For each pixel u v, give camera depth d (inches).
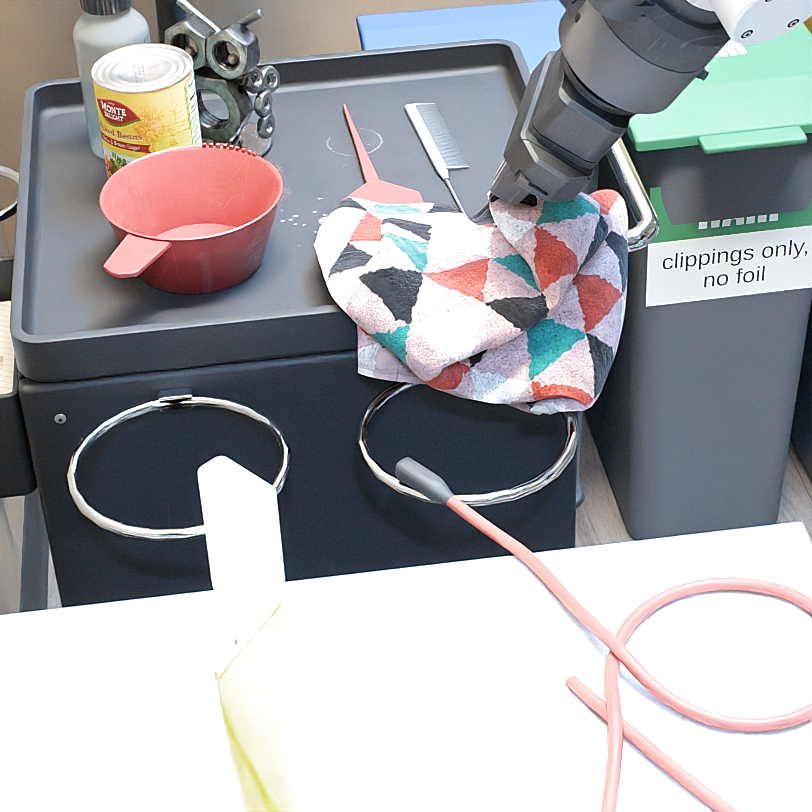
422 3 90.41
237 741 33.71
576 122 46.38
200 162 55.05
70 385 50.64
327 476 53.61
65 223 56.21
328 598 44.55
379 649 43.13
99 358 50.20
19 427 51.50
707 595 44.16
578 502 62.68
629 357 86.79
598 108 46.39
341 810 39.40
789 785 39.49
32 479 52.68
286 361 51.12
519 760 40.31
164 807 39.64
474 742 40.77
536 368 49.60
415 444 53.34
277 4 89.46
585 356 49.80
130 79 54.88
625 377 88.38
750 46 82.50
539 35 84.10
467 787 39.77
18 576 85.78
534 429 53.59
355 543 55.24
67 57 89.65
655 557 45.27
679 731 40.80
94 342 49.87
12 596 83.06
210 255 51.61
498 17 85.91
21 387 50.58
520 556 45.15
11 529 85.15
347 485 53.90
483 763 40.28
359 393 52.02
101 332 49.87
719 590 44.28
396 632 43.56
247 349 50.65
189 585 55.36
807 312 85.49
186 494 53.32
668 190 79.72
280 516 54.26
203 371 50.93
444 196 56.64
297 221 55.81
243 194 54.95
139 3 88.52
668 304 83.43
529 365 49.67
